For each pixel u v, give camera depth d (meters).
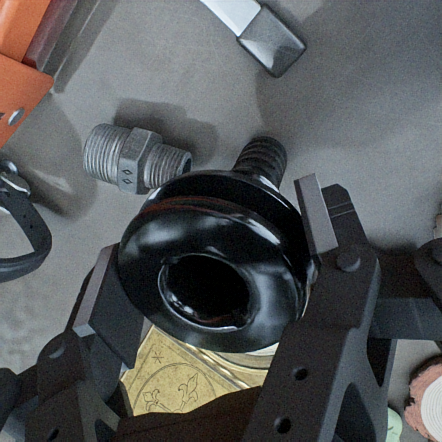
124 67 0.195
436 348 0.235
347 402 0.084
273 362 0.078
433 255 0.086
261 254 0.114
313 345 0.077
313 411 0.068
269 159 0.178
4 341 0.344
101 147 0.192
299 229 0.126
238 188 0.124
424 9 0.154
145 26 0.183
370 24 0.161
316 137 0.190
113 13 0.184
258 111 0.190
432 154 0.181
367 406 0.083
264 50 0.170
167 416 0.087
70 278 0.283
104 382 0.118
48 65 0.205
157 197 0.133
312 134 0.189
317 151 0.193
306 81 0.178
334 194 0.125
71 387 0.094
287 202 0.125
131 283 0.133
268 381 0.075
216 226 0.113
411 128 0.177
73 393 0.092
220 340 0.136
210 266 0.151
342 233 0.111
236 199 0.126
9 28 0.142
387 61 0.166
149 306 0.136
